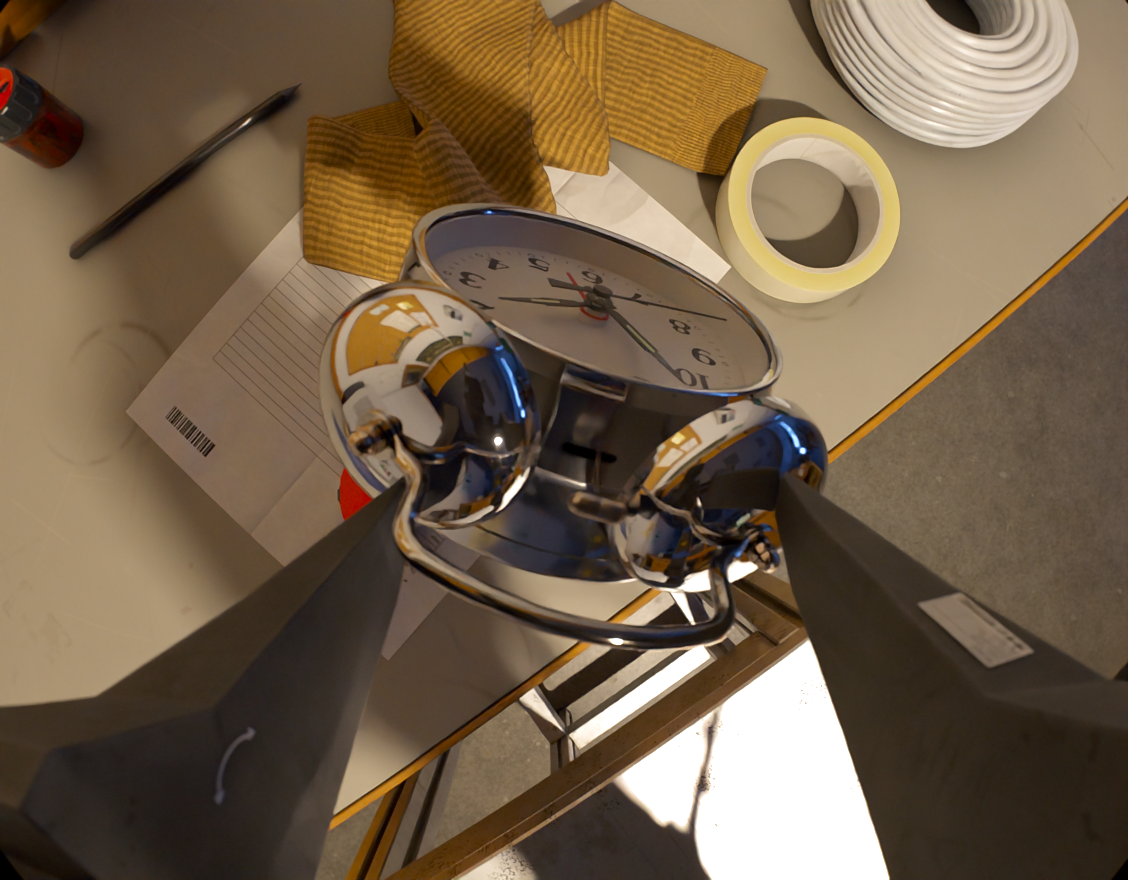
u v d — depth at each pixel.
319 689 0.085
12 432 0.325
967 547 1.264
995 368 1.285
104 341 0.330
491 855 0.318
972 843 0.061
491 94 0.329
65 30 0.338
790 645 0.334
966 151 0.357
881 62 0.311
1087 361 1.297
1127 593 1.277
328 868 1.178
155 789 0.054
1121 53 0.369
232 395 0.332
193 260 0.335
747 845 0.322
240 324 0.334
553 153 0.330
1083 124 0.363
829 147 0.332
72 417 0.328
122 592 0.324
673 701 0.363
